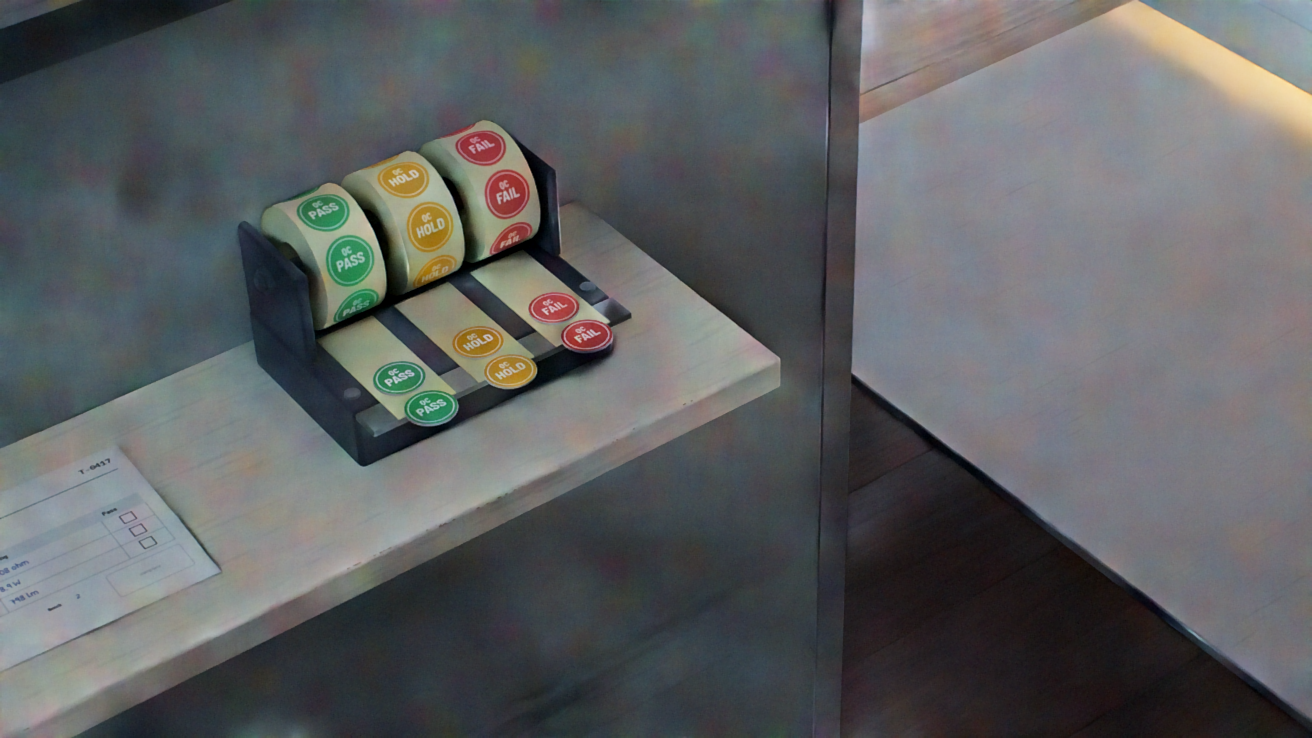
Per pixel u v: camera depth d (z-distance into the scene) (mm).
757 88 1330
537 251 1193
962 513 2430
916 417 2177
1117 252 2361
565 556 1428
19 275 1101
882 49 3109
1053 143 2509
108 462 1128
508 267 1183
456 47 1188
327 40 1139
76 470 1125
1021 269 2344
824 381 1490
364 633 1357
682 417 1157
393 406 1103
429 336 1142
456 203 1163
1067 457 2131
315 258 1103
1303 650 1944
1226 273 2331
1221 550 2035
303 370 1133
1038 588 2346
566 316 1150
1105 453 2134
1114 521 2066
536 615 1439
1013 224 2401
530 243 1198
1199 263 2345
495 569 1396
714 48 1295
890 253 2368
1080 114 2550
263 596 1059
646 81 1277
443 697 1425
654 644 1522
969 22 3155
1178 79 2598
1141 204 2422
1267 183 2445
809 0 1320
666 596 1505
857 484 2467
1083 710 2222
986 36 3128
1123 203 2424
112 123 1091
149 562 1076
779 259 1411
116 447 1137
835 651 1644
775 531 1539
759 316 1426
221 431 1146
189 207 1139
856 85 1374
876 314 2294
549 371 1164
